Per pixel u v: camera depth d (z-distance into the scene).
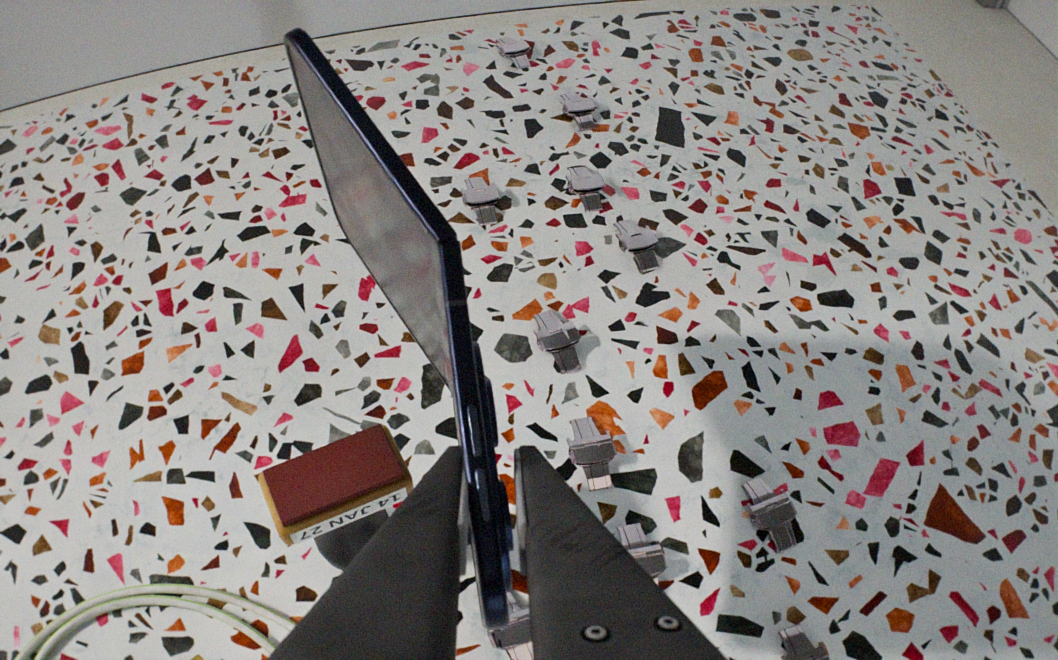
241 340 0.402
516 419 0.389
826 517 0.369
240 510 0.349
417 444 0.377
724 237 0.469
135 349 0.393
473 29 0.573
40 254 0.425
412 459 0.372
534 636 0.112
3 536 0.326
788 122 0.539
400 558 0.125
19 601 0.310
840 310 0.444
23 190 0.454
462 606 0.334
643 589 0.116
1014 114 0.589
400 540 0.131
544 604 0.113
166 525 0.341
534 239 0.456
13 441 0.355
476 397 0.165
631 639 0.103
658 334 0.424
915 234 0.487
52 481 0.346
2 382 0.374
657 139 0.515
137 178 0.464
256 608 0.320
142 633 0.311
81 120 0.494
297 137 0.492
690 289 0.444
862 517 0.370
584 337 0.419
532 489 0.154
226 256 0.433
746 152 0.515
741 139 0.523
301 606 0.327
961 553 0.361
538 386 0.400
